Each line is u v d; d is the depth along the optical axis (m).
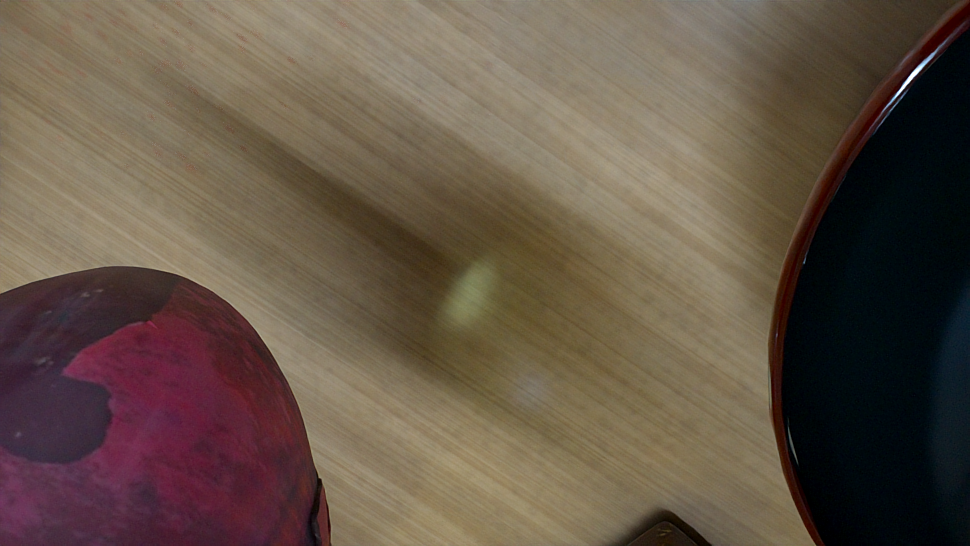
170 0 0.255
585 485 0.296
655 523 0.297
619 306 0.267
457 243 0.269
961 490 0.223
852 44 0.226
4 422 0.131
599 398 0.281
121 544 0.131
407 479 0.309
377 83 0.253
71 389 0.134
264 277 0.286
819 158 0.239
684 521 0.294
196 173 0.276
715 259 0.256
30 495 0.128
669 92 0.239
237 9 0.252
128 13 0.259
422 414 0.297
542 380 0.283
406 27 0.245
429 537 0.318
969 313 0.222
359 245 0.275
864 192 0.191
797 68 0.231
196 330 0.148
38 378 0.134
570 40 0.238
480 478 0.303
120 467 0.132
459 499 0.308
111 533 0.130
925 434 0.222
